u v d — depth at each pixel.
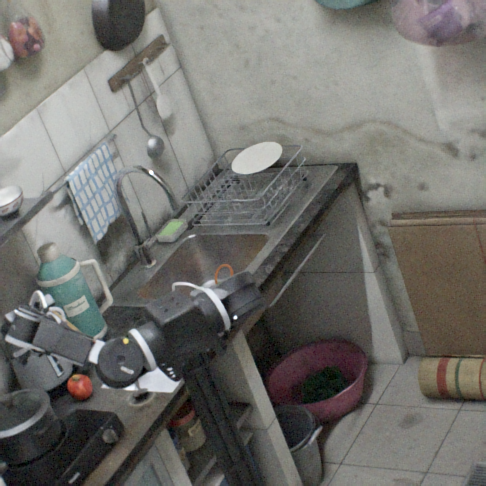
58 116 3.743
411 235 4.100
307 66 4.018
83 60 3.854
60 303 3.570
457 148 3.932
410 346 4.492
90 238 3.857
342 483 4.039
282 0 3.920
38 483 3.039
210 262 4.085
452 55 3.753
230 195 4.013
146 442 3.199
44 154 3.690
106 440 3.156
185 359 2.804
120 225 3.978
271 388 4.434
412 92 3.891
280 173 3.983
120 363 2.767
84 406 3.391
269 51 4.053
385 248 4.296
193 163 4.308
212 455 3.535
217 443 2.942
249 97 4.197
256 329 4.643
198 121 4.334
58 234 3.737
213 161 4.407
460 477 3.890
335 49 3.932
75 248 3.800
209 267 4.096
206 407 2.909
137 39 4.059
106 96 3.927
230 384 3.688
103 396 3.404
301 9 3.906
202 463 3.518
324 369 4.481
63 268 3.546
